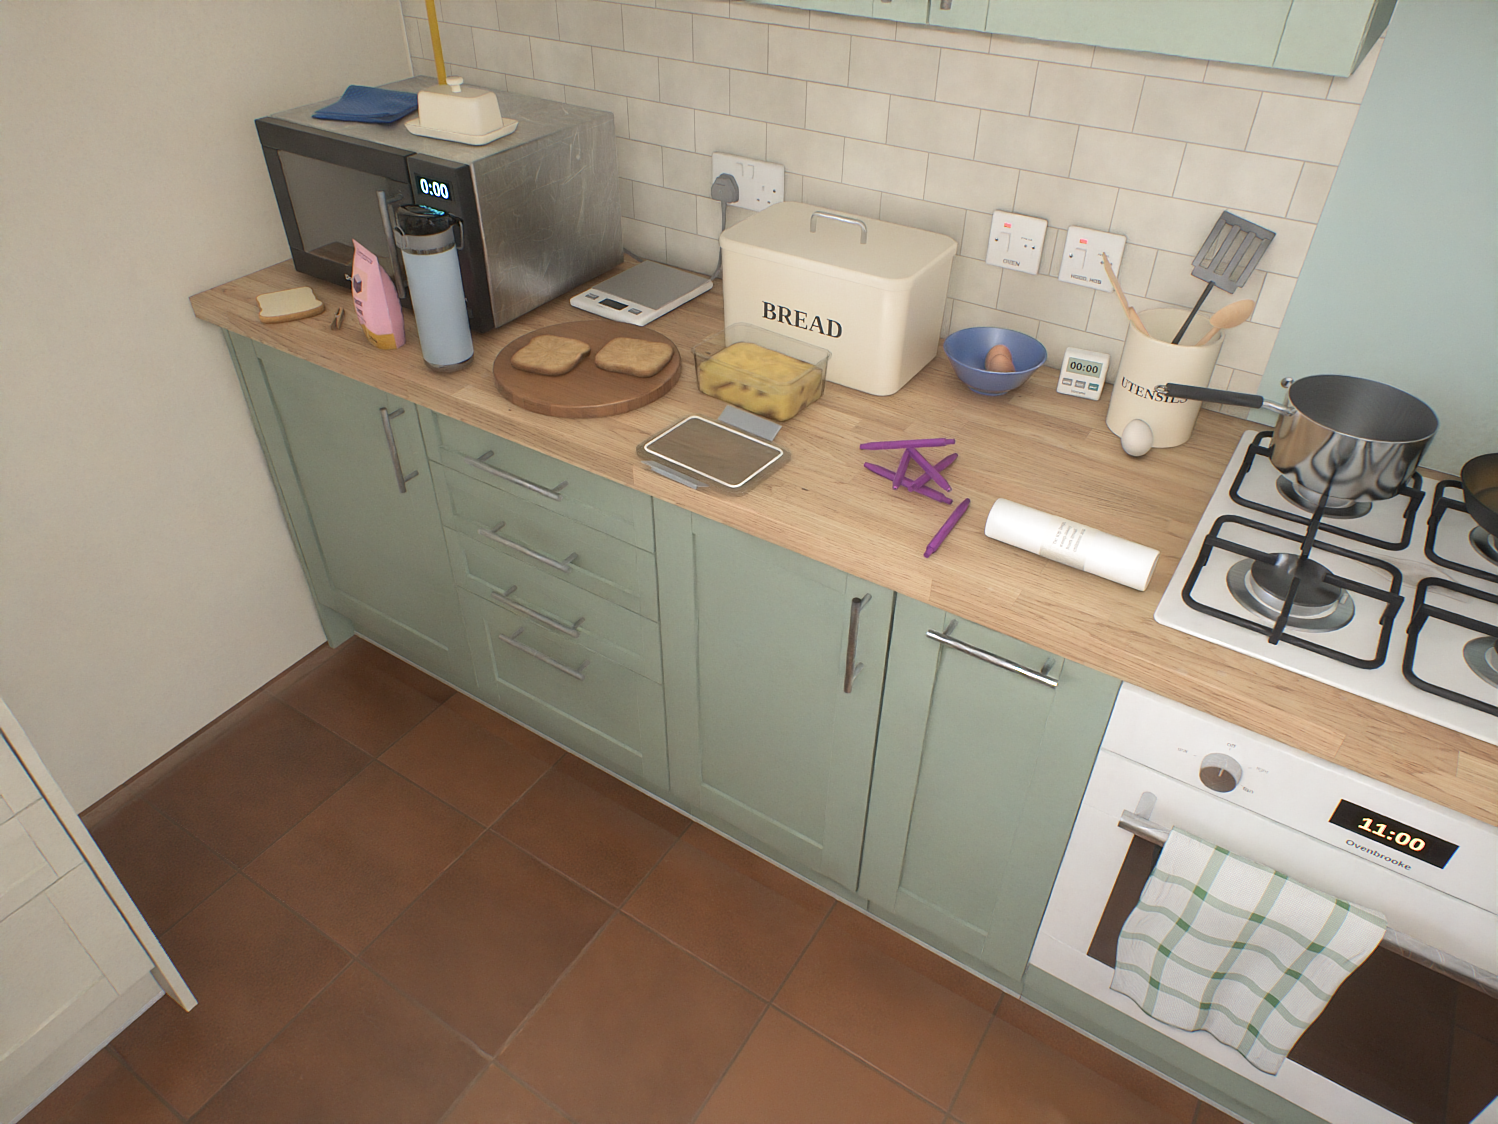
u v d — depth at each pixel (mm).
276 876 1937
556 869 1954
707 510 1381
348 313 1804
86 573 1891
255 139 1880
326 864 1959
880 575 1268
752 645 1559
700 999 1750
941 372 1645
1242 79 1305
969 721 1385
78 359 1748
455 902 1896
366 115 1733
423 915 1874
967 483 1390
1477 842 1009
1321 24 972
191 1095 1618
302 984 1766
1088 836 1304
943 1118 1600
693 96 1760
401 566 2047
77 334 1733
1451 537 1290
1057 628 1159
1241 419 1532
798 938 1843
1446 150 1229
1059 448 1463
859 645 1415
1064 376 1572
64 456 1784
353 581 2204
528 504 1676
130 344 1815
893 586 1265
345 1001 1743
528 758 2171
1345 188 1306
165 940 1830
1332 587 1170
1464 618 1103
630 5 1735
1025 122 1479
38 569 1813
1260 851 1164
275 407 1984
